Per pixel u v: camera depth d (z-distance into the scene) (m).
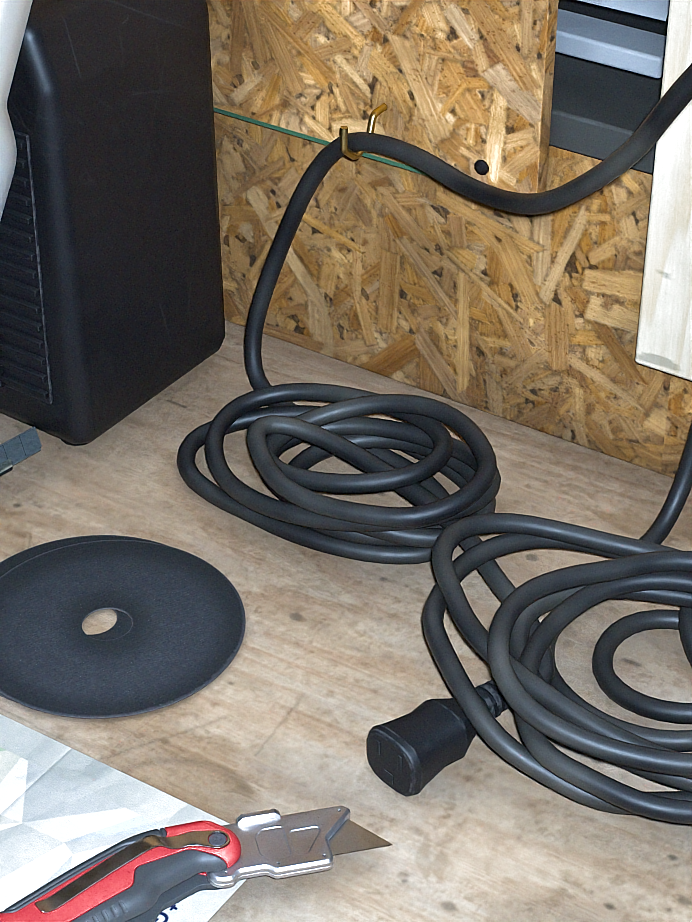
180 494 1.059
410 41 1.017
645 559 0.937
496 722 0.876
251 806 0.884
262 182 1.128
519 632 0.931
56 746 0.912
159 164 1.049
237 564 1.014
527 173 1.017
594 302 1.047
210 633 0.970
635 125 0.991
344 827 0.859
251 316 1.115
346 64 1.045
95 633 0.973
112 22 0.993
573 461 1.083
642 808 0.842
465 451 1.032
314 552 1.022
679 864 0.858
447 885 0.849
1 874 0.852
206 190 1.089
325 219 1.117
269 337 1.177
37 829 0.872
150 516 1.045
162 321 1.094
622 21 1.050
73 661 0.954
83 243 1.019
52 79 0.967
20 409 1.087
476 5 0.986
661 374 1.046
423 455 1.063
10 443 1.068
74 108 0.982
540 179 1.019
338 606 0.989
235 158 1.130
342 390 1.079
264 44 1.067
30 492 1.060
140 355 1.088
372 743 0.888
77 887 0.816
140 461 1.082
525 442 1.097
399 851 0.864
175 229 1.078
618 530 1.037
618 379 1.062
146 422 1.110
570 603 0.935
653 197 0.975
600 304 1.046
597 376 1.069
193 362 1.130
